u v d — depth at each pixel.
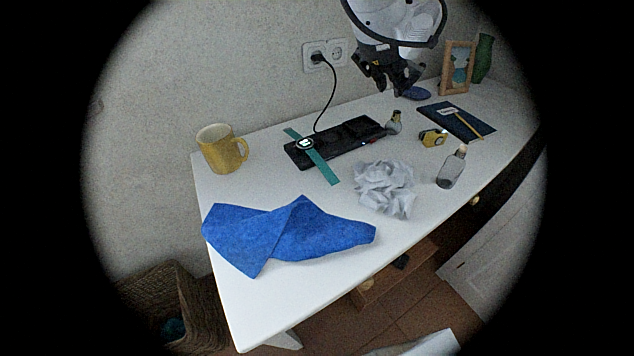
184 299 0.592
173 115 0.478
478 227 1.144
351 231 0.342
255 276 0.304
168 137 0.501
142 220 0.595
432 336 0.305
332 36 0.563
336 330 0.828
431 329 0.795
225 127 0.465
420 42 0.214
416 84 0.833
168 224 0.658
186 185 0.611
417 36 0.219
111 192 0.492
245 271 0.310
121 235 0.581
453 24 0.769
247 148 0.448
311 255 0.312
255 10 0.431
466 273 0.793
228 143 0.434
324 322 0.854
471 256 0.746
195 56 0.428
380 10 0.214
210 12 0.390
